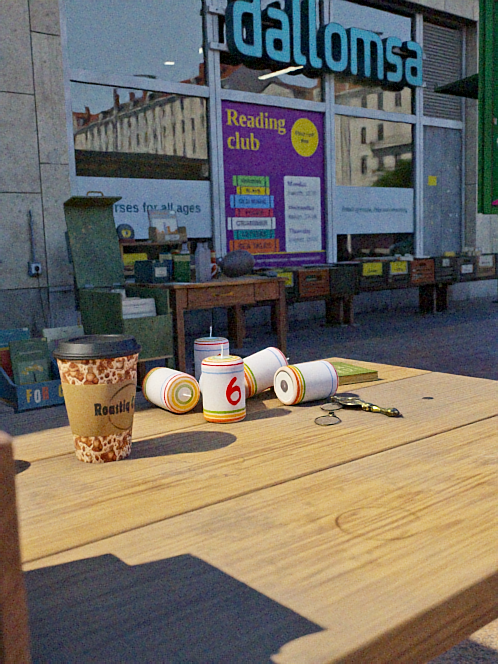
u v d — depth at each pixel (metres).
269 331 7.601
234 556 0.469
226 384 0.809
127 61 11.217
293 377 0.877
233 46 7.803
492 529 0.499
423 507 0.544
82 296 3.881
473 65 10.593
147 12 7.427
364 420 0.811
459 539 0.484
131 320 3.593
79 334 3.810
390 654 0.379
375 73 9.249
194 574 0.445
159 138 11.691
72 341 0.701
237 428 0.794
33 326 6.563
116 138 11.170
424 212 10.396
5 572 0.271
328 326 8.050
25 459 0.702
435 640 0.405
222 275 6.847
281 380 0.898
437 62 10.383
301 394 0.881
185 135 12.003
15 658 0.276
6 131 6.267
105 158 11.079
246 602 0.409
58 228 6.641
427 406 0.869
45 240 6.572
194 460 0.681
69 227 3.932
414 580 0.428
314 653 0.356
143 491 0.599
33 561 0.478
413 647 0.392
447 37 10.416
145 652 0.361
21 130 6.349
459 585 0.421
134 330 3.608
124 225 6.585
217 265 4.331
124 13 7.263
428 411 0.844
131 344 0.682
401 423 0.793
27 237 6.461
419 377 1.051
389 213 9.939
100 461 0.682
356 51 8.953
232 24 7.736
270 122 8.461
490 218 11.078
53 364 3.543
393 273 8.180
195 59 7.844
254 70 12.085
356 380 1.022
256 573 0.444
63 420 0.857
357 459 0.677
